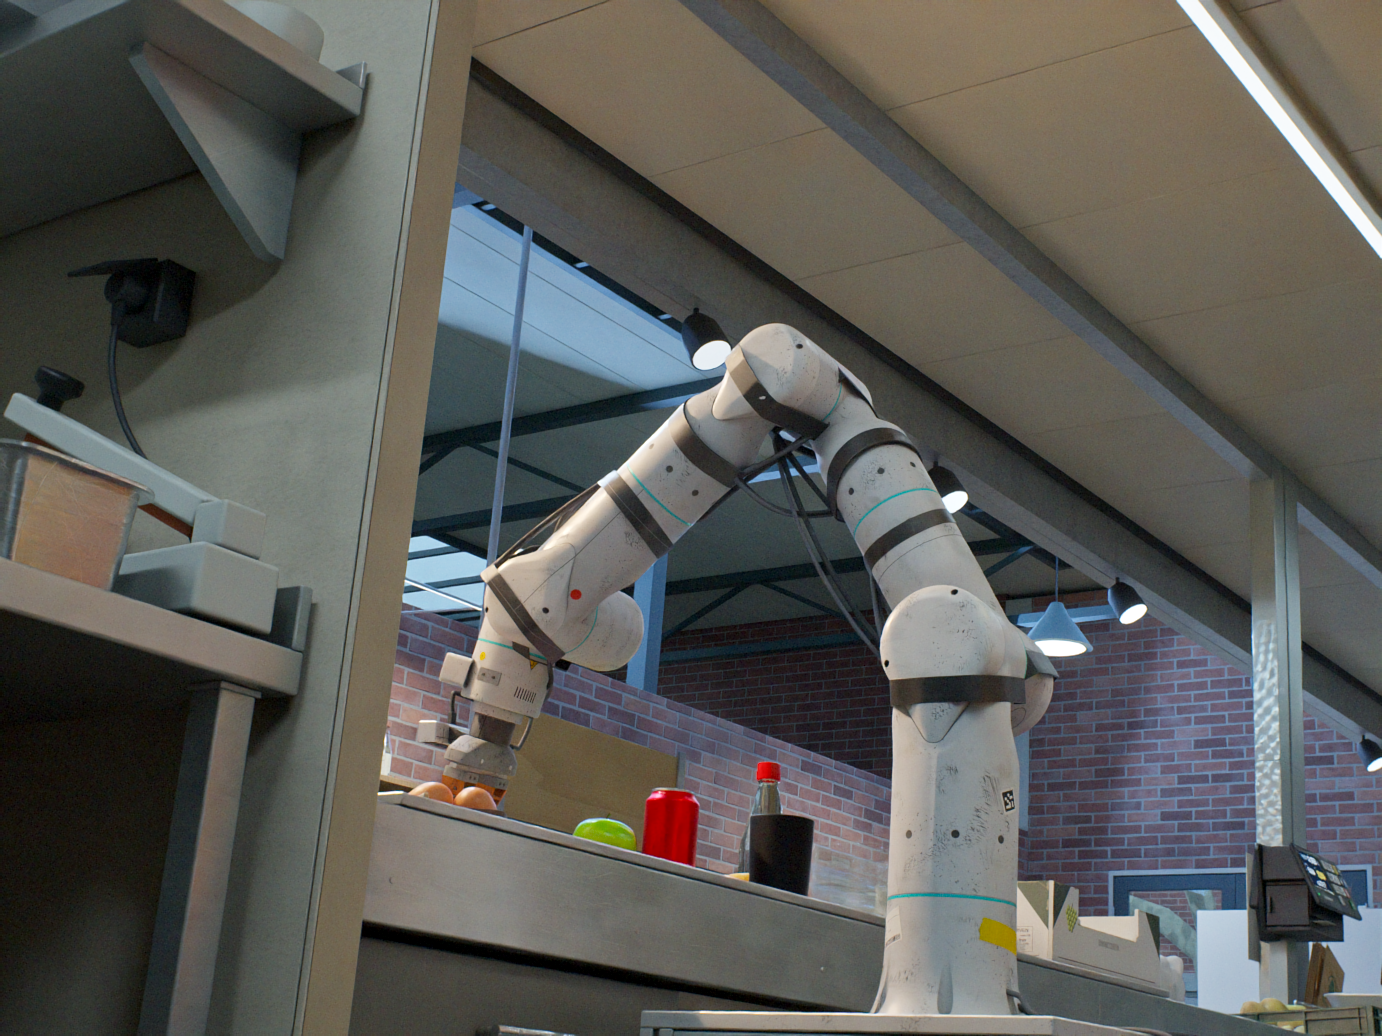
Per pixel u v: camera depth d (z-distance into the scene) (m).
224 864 1.636
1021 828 12.701
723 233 4.573
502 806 5.239
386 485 1.755
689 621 13.381
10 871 1.875
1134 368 4.986
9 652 1.612
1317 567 6.723
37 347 2.128
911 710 1.879
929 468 5.483
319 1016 1.609
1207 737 12.154
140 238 2.077
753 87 3.940
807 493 11.569
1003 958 1.808
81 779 1.854
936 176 4.157
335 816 1.652
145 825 1.780
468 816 1.816
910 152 4.072
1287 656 5.609
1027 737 12.877
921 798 1.850
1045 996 2.734
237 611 1.664
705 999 2.147
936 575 2.007
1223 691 12.184
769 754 10.303
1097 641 12.789
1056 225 4.426
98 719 1.867
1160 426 5.563
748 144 4.164
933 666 1.874
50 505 1.548
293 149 1.937
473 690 2.311
